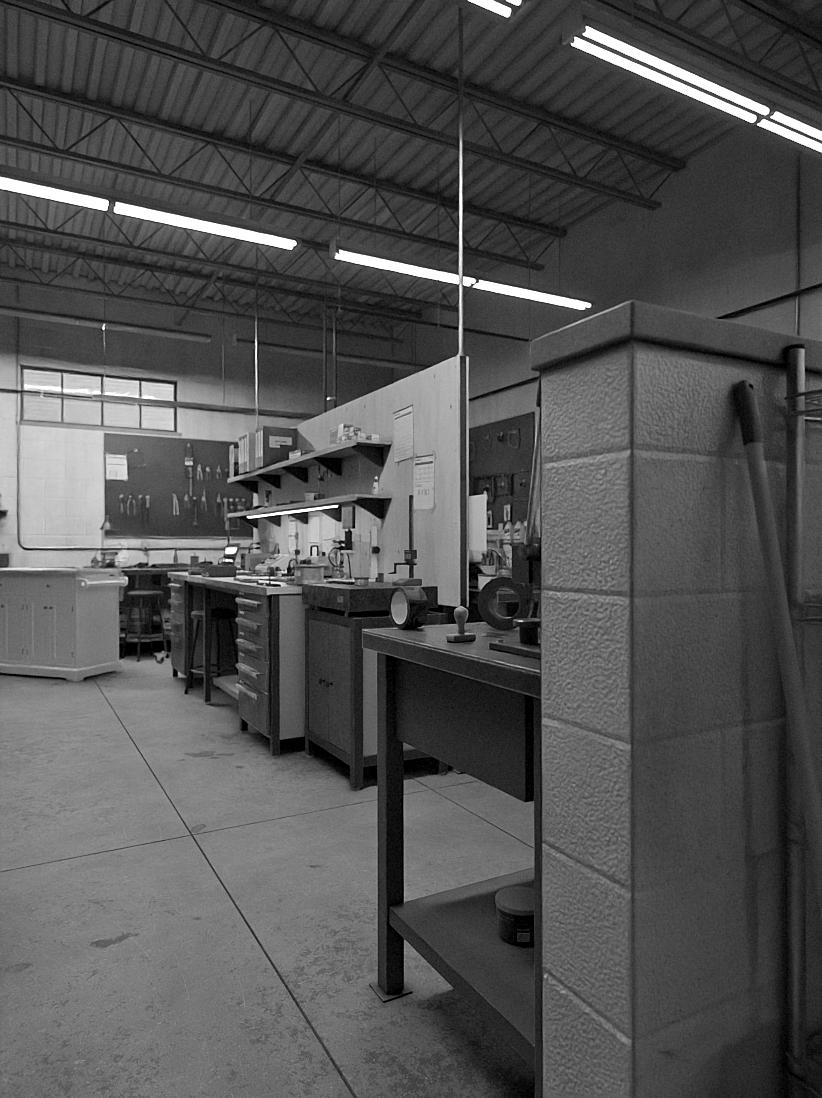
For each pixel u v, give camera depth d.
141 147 5.042
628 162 5.709
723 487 1.086
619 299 6.236
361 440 3.970
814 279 4.730
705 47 3.768
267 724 3.765
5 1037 1.623
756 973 1.122
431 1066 1.525
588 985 1.075
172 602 5.776
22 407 7.848
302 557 5.320
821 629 1.202
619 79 4.702
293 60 4.464
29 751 3.882
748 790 1.114
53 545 7.922
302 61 4.521
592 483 1.063
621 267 6.216
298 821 2.878
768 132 3.683
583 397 1.079
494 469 7.818
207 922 2.108
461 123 3.477
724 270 5.322
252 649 3.859
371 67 3.963
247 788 3.273
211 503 8.723
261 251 6.856
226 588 4.544
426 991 1.780
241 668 4.045
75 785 3.325
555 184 6.028
